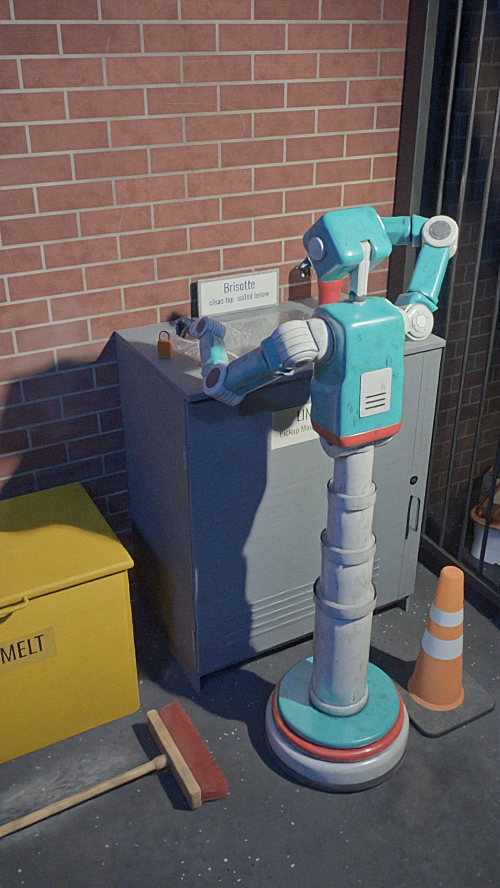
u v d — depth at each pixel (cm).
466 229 281.7
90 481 251.0
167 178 222.4
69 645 211.6
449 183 270.7
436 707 231.6
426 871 189.6
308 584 240.9
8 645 202.2
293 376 204.5
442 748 221.9
